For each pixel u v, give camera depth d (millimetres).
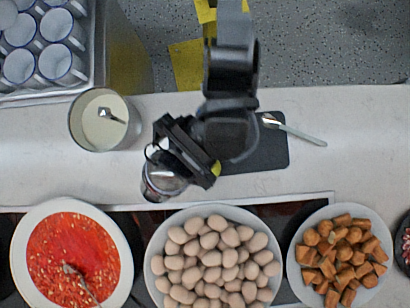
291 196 785
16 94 793
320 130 793
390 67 1715
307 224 738
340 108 796
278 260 707
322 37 1720
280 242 781
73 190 784
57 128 791
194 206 708
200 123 407
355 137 793
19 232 708
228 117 319
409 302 773
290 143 792
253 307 671
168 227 713
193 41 1702
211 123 320
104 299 716
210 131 327
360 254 710
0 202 782
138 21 1720
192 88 1691
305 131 793
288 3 1728
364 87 799
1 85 724
